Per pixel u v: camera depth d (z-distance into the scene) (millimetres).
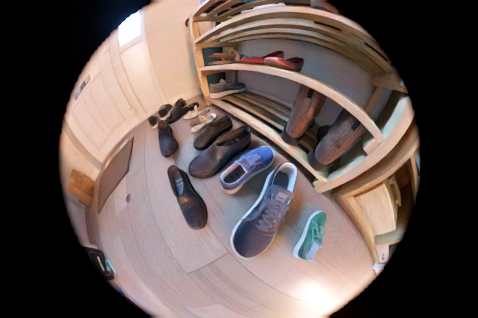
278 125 380
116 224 147
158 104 701
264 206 191
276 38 201
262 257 180
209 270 152
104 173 294
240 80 639
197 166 302
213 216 254
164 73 460
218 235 221
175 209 258
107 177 284
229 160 350
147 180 312
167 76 501
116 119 380
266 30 144
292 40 172
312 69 243
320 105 166
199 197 275
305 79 130
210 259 176
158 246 170
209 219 248
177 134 470
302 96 176
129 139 512
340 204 229
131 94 392
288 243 196
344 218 196
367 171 119
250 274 147
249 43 331
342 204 220
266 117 407
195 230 226
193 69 608
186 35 274
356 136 105
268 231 180
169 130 440
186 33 254
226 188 254
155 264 118
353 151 250
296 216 242
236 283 126
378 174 68
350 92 165
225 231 229
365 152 97
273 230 181
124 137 548
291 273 130
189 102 733
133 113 508
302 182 305
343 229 171
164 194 284
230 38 258
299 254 150
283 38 180
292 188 218
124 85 270
